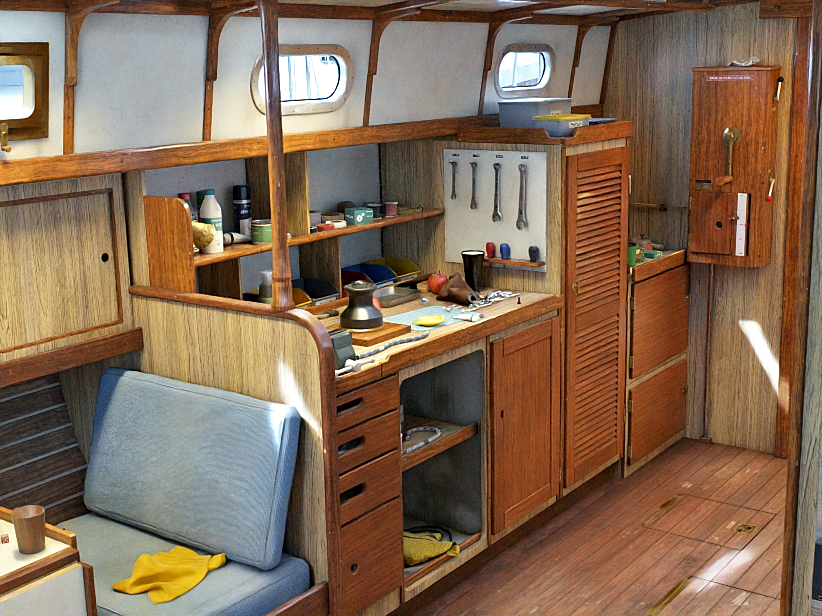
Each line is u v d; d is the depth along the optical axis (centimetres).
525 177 391.4
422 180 419.5
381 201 459.0
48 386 328.5
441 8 376.5
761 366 476.4
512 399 371.8
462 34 396.5
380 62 362.7
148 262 299.4
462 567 369.4
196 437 281.4
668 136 481.8
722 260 464.3
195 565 270.5
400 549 326.7
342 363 289.0
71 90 268.0
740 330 479.0
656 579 367.6
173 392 288.7
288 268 267.6
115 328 299.4
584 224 398.6
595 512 422.9
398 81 373.3
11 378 270.7
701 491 440.9
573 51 466.0
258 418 270.3
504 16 403.9
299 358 269.2
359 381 301.1
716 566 376.0
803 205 189.5
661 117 482.0
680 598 354.4
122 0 272.1
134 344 300.7
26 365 273.7
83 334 291.0
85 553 281.5
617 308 428.9
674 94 476.6
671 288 469.9
